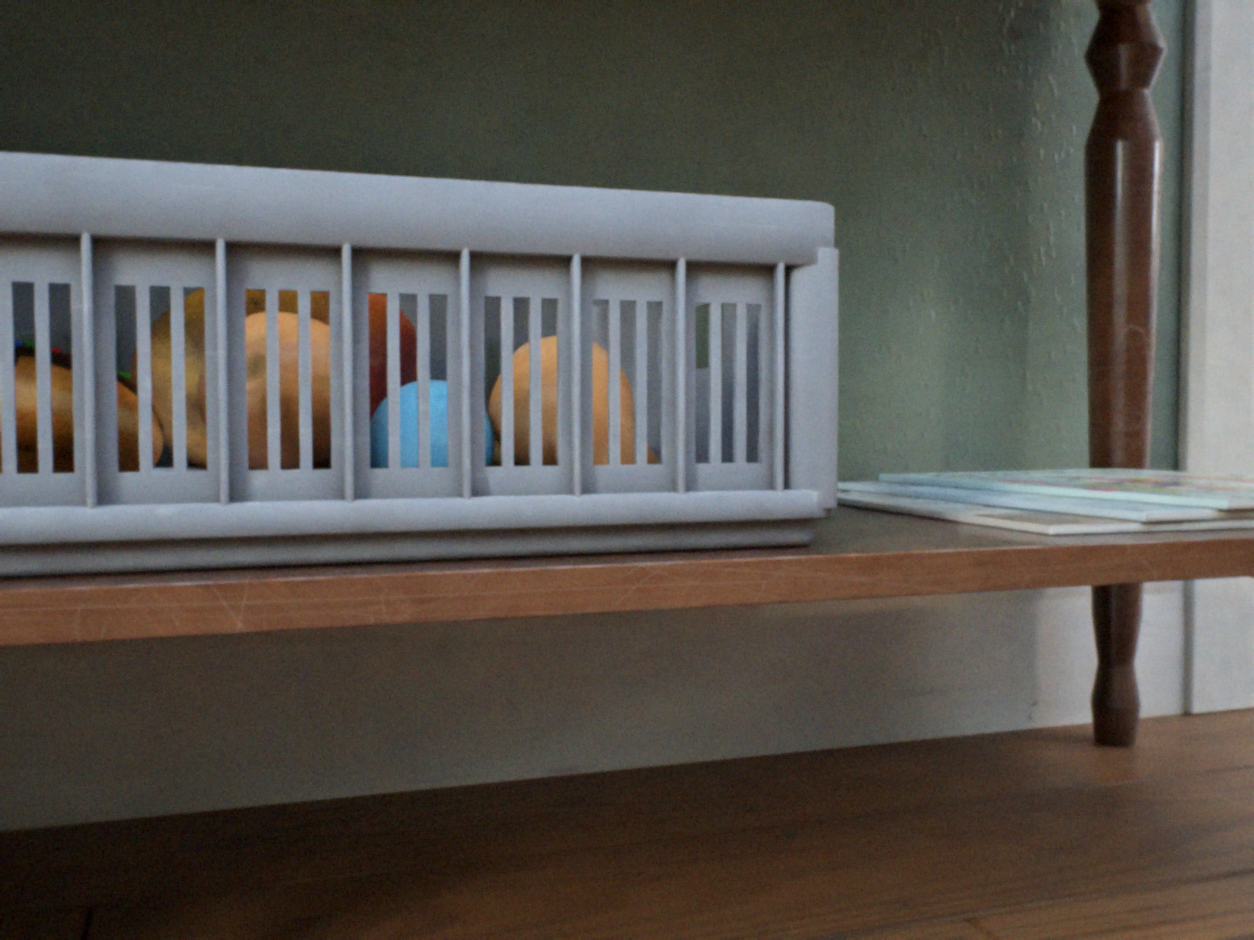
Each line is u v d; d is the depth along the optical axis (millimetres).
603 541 480
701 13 902
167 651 788
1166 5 1036
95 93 773
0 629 387
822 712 942
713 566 465
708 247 481
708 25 904
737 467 497
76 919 626
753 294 496
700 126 905
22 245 409
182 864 703
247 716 805
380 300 632
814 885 669
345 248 437
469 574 434
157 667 785
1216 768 890
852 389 955
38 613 390
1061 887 666
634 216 471
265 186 427
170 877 683
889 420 966
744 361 496
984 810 796
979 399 992
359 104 826
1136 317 924
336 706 823
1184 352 1049
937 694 975
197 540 431
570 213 463
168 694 788
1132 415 929
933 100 968
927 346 975
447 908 639
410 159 838
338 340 444
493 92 855
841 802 813
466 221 450
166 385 587
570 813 792
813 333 498
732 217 484
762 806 805
